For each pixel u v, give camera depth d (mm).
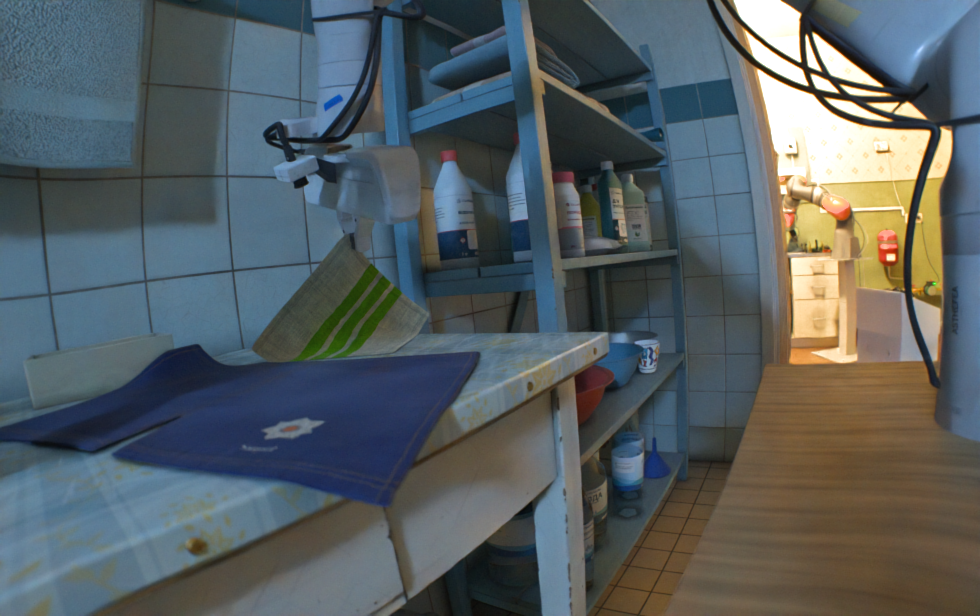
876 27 271
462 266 953
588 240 1076
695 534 1276
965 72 213
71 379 339
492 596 993
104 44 386
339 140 455
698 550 217
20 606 94
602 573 1009
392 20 873
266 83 690
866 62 273
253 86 669
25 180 387
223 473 185
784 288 1649
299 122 443
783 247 1632
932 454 234
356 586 243
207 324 621
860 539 180
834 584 156
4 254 373
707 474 1656
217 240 636
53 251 416
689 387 1782
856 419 328
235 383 381
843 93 279
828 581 159
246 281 680
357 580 244
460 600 1003
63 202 423
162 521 136
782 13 2816
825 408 371
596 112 985
